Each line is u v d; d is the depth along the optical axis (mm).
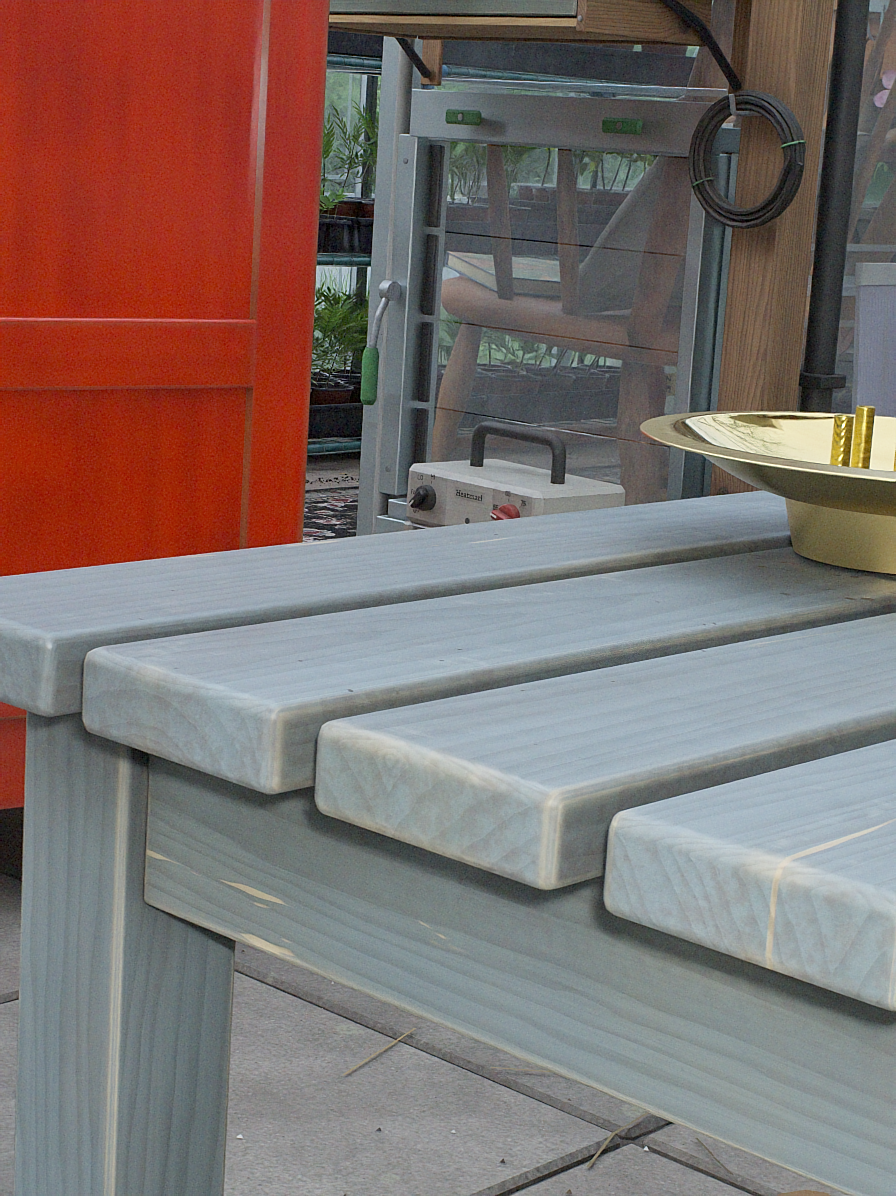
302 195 1677
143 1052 635
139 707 544
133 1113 636
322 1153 1335
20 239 1571
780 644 610
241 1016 1534
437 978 548
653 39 2241
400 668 555
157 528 1675
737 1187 1340
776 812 453
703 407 2413
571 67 4329
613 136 2418
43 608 597
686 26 2273
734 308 2299
